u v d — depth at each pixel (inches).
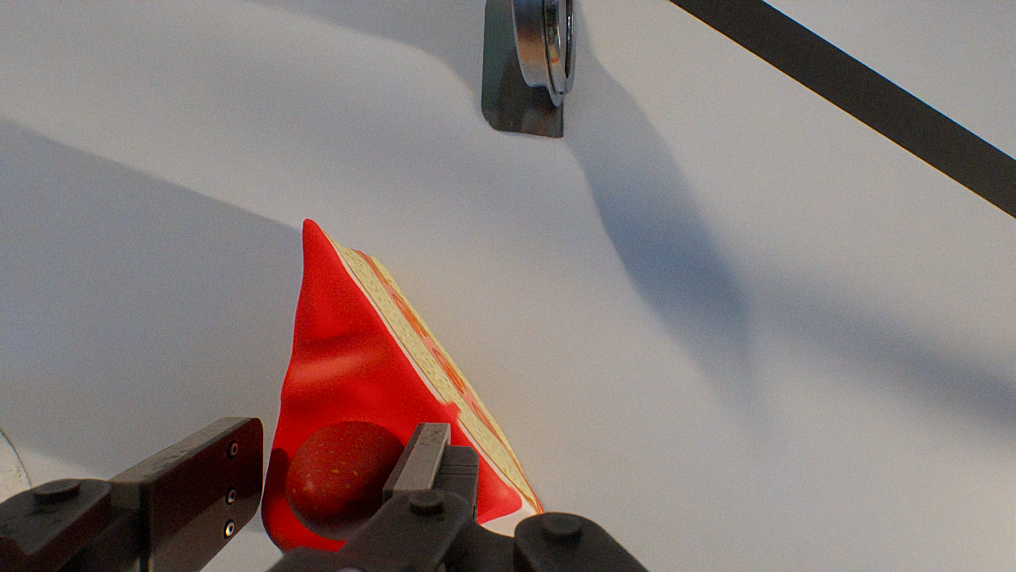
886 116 8.01
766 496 7.48
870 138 7.98
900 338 7.77
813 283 7.76
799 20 8.06
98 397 7.08
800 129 7.92
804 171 7.88
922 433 7.68
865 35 8.10
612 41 7.86
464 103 7.67
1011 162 8.07
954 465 7.67
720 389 7.56
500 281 7.50
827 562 7.46
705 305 7.64
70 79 7.38
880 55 8.09
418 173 7.55
